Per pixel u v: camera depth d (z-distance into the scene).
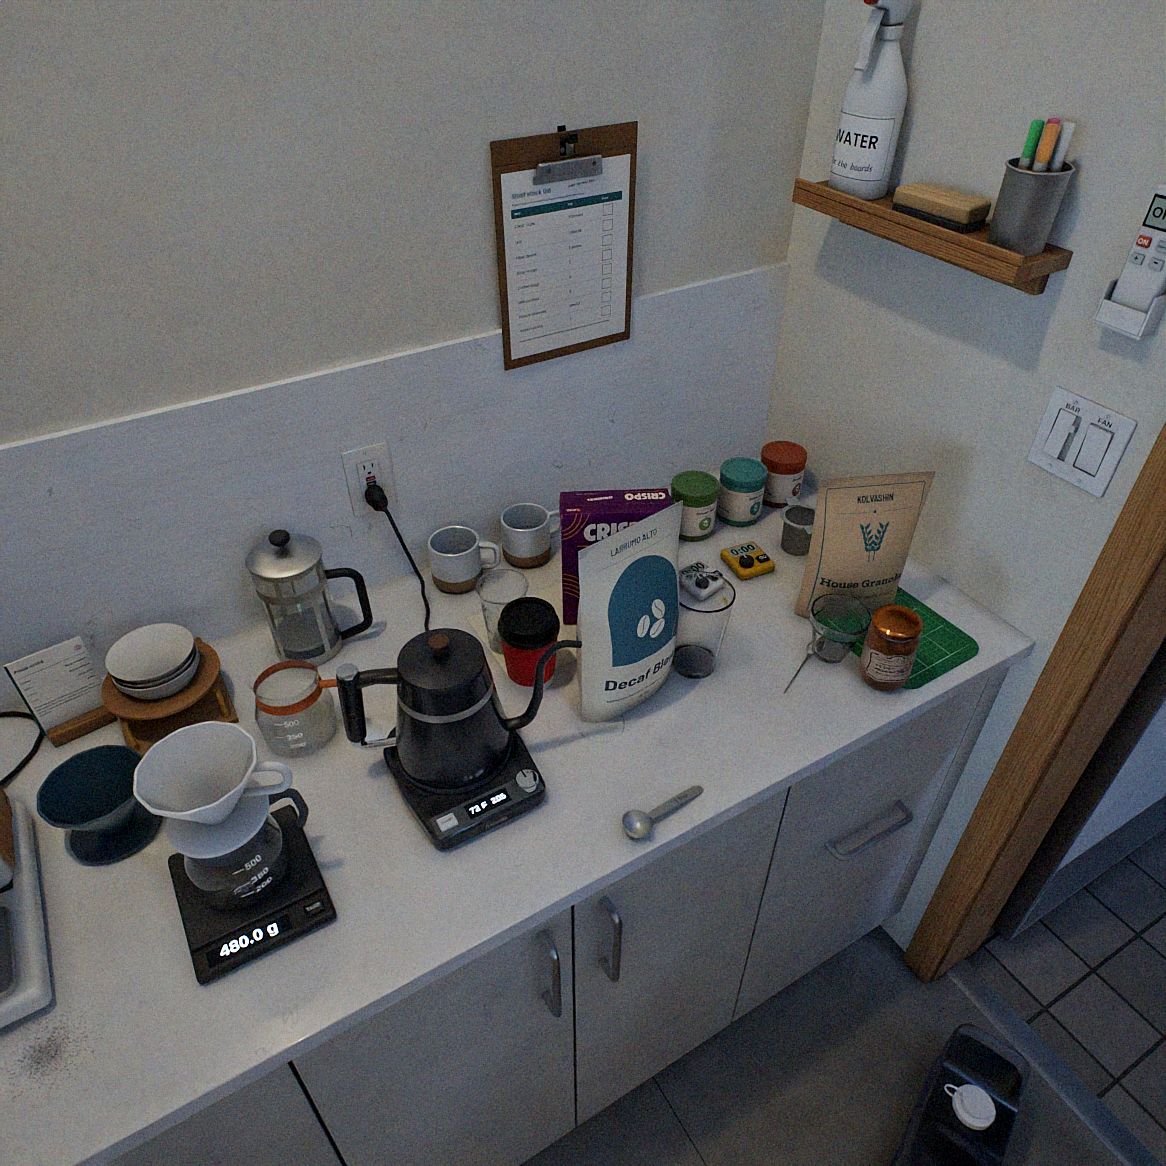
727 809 1.084
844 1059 1.720
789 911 1.483
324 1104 1.011
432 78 1.047
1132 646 1.231
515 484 1.455
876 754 1.289
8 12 0.825
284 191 1.032
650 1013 1.409
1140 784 1.683
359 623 1.348
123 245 0.978
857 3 1.221
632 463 1.570
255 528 1.249
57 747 1.158
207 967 0.910
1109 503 1.141
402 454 1.307
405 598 1.394
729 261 1.440
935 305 1.272
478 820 1.033
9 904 0.939
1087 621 1.208
